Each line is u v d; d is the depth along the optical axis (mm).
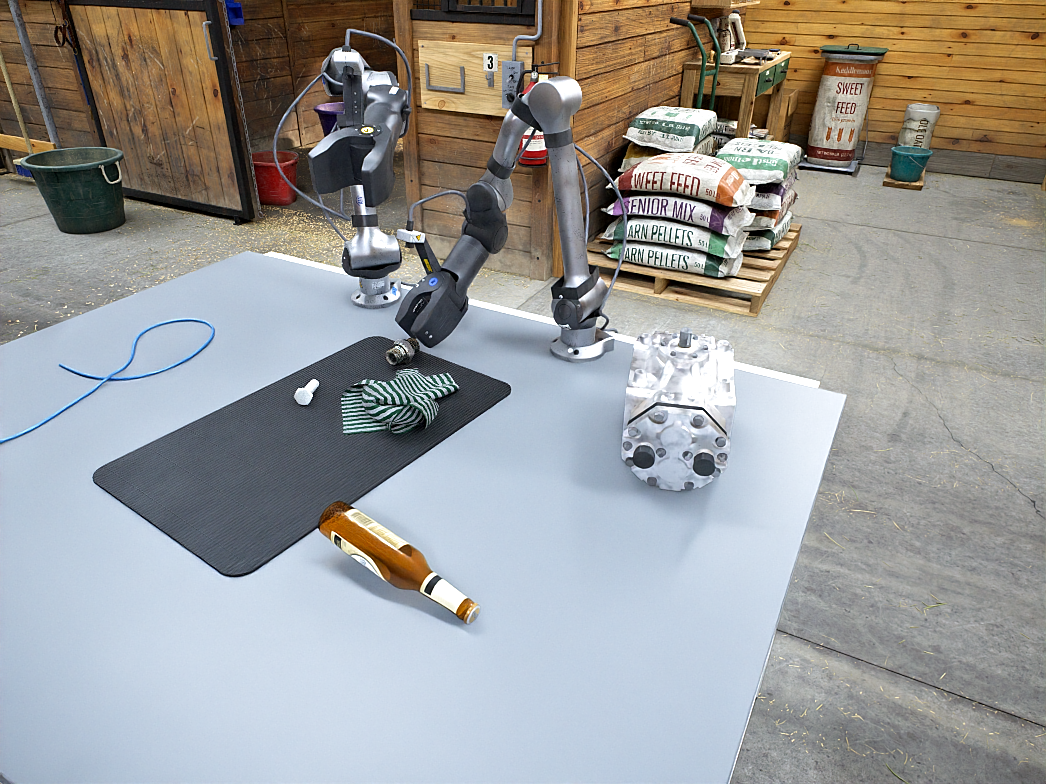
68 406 1190
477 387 1257
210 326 1454
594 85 3596
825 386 2873
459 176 3769
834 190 5408
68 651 773
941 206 5071
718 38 5449
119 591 848
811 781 1478
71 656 768
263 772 660
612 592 855
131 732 693
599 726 704
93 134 4935
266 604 833
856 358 3083
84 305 3466
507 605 836
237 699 725
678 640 795
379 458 1074
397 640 791
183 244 4224
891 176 5535
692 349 1064
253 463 1060
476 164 3691
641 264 3640
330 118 6075
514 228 3756
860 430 2602
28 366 1312
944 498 2273
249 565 881
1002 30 5310
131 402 1209
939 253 4230
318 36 6376
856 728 1582
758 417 1190
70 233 4354
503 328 1471
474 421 1171
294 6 6060
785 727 1582
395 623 811
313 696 729
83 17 4396
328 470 1047
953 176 5809
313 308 1545
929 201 5180
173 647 779
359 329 1459
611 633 802
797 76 6052
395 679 748
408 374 1240
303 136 6493
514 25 3281
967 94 5575
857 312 3495
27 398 1217
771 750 1535
